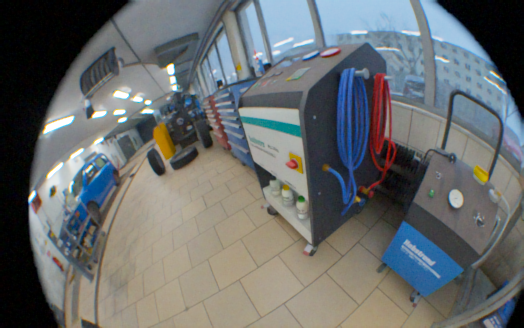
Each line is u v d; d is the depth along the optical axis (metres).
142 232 1.401
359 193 0.809
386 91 0.448
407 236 0.494
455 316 0.267
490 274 0.301
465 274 0.421
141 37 0.584
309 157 0.463
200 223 1.327
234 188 1.615
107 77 0.561
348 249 0.918
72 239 0.668
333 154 0.519
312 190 0.552
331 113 0.417
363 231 0.984
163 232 1.332
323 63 0.379
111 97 1.657
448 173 0.328
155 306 0.766
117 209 2.128
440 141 0.560
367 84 0.427
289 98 0.416
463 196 0.272
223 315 0.737
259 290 0.834
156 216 1.565
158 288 0.880
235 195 1.524
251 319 0.711
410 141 0.758
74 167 2.079
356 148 0.543
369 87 0.441
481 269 0.408
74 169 2.085
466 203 0.267
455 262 0.300
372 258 0.835
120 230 1.549
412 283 0.537
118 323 0.573
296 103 0.405
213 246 1.118
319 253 0.942
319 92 0.355
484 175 0.212
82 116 0.956
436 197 0.357
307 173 0.510
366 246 0.902
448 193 0.324
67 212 0.723
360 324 0.588
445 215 0.325
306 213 0.794
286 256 0.970
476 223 0.225
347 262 0.859
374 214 1.062
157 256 1.115
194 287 0.883
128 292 0.833
